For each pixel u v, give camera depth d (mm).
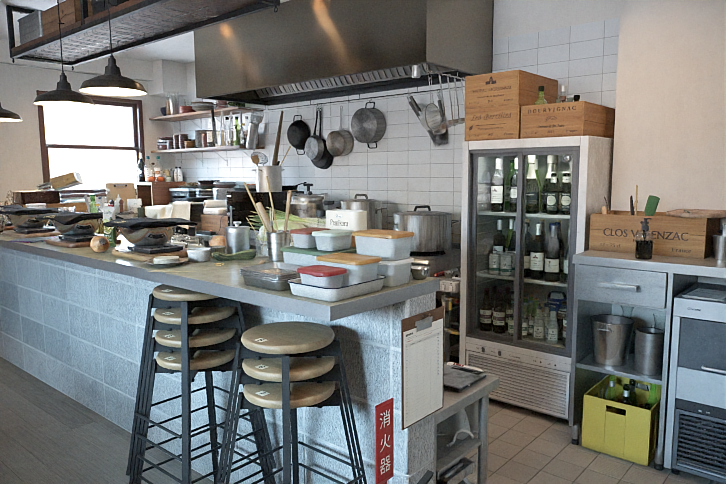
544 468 2596
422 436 1822
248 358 1727
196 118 5916
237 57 4286
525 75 3058
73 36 3389
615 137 3019
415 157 4243
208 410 2299
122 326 2922
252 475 2091
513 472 2564
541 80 3207
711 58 2703
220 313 1976
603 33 3299
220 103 5347
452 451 2109
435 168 4138
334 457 1892
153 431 2817
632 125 2958
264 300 1620
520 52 3635
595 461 2656
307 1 3759
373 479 1868
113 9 3004
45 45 3619
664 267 2421
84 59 4133
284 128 5144
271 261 2201
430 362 1807
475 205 3261
